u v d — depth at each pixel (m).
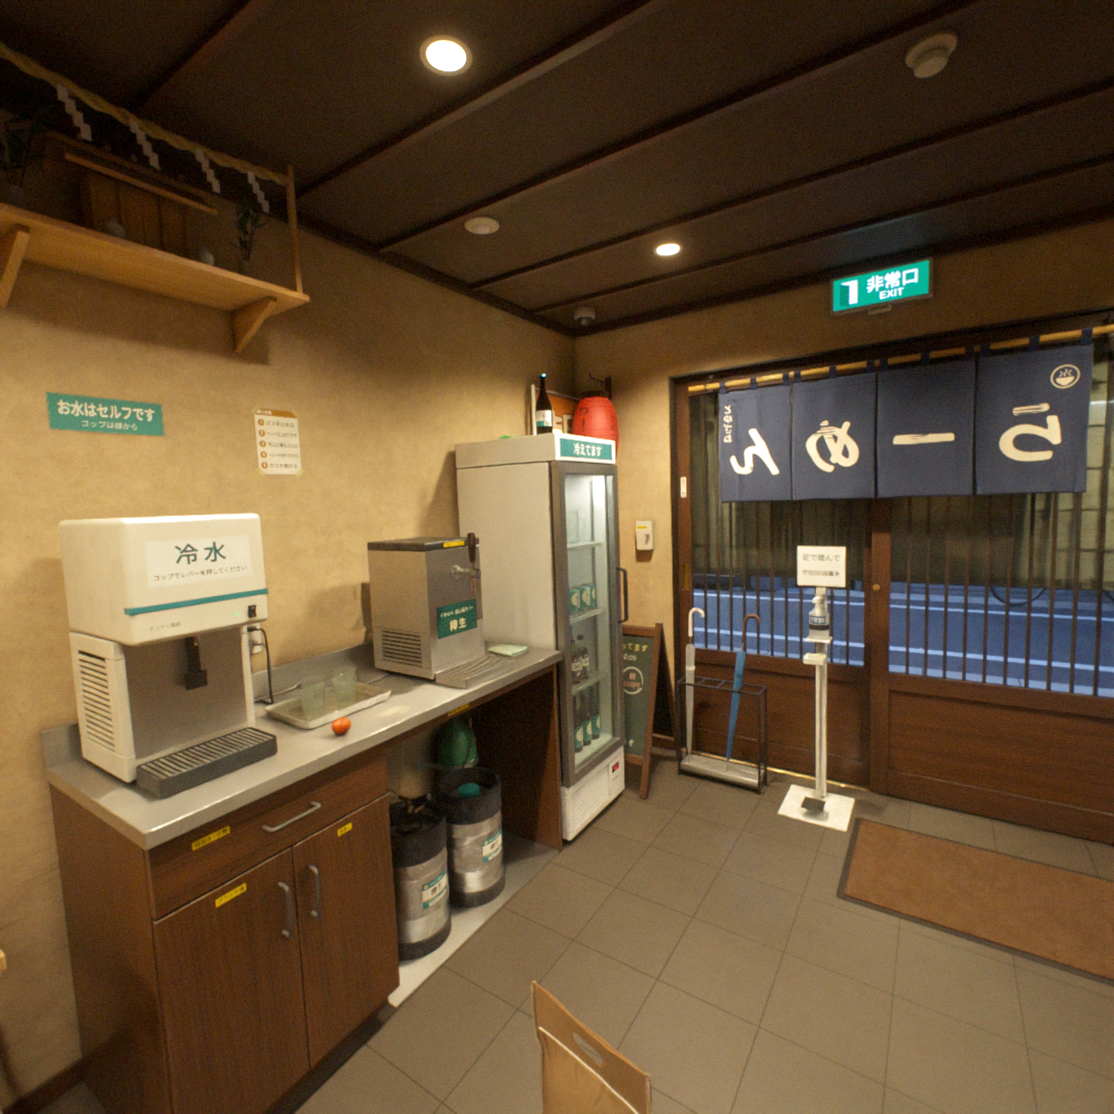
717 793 2.787
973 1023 1.550
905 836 2.378
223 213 1.738
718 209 1.971
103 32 1.180
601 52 1.280
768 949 1.825
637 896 2.089
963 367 2.314
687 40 1.256
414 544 1.920
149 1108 1.229
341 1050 1.539
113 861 1.208
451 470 2.568
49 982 1.429
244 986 1.264
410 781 2.401
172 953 1.142
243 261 1.661
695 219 2.020
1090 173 1.862
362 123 1.487
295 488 1.948
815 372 2.601
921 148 1.648
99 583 1.250
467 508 2.533
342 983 1.475
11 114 1.342
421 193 1.831
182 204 1.607
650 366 3.139
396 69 1.308
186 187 1.582
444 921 1.903
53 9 1.123
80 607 1.328
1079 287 2.165
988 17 1.225
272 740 1.410
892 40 1.247
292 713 1.700
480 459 2.464
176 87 1.307
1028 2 1.191
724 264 2.425
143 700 1.293
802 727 2.940
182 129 1.486
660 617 3.249
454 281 2.520
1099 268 2.130
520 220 2.030
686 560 3.189
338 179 1.694
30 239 1.261
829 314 2.635
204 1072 1.197
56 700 1.429
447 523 2.553
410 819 1.893
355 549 2.153
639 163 1.711
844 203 1.995
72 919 1.406
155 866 1.114
